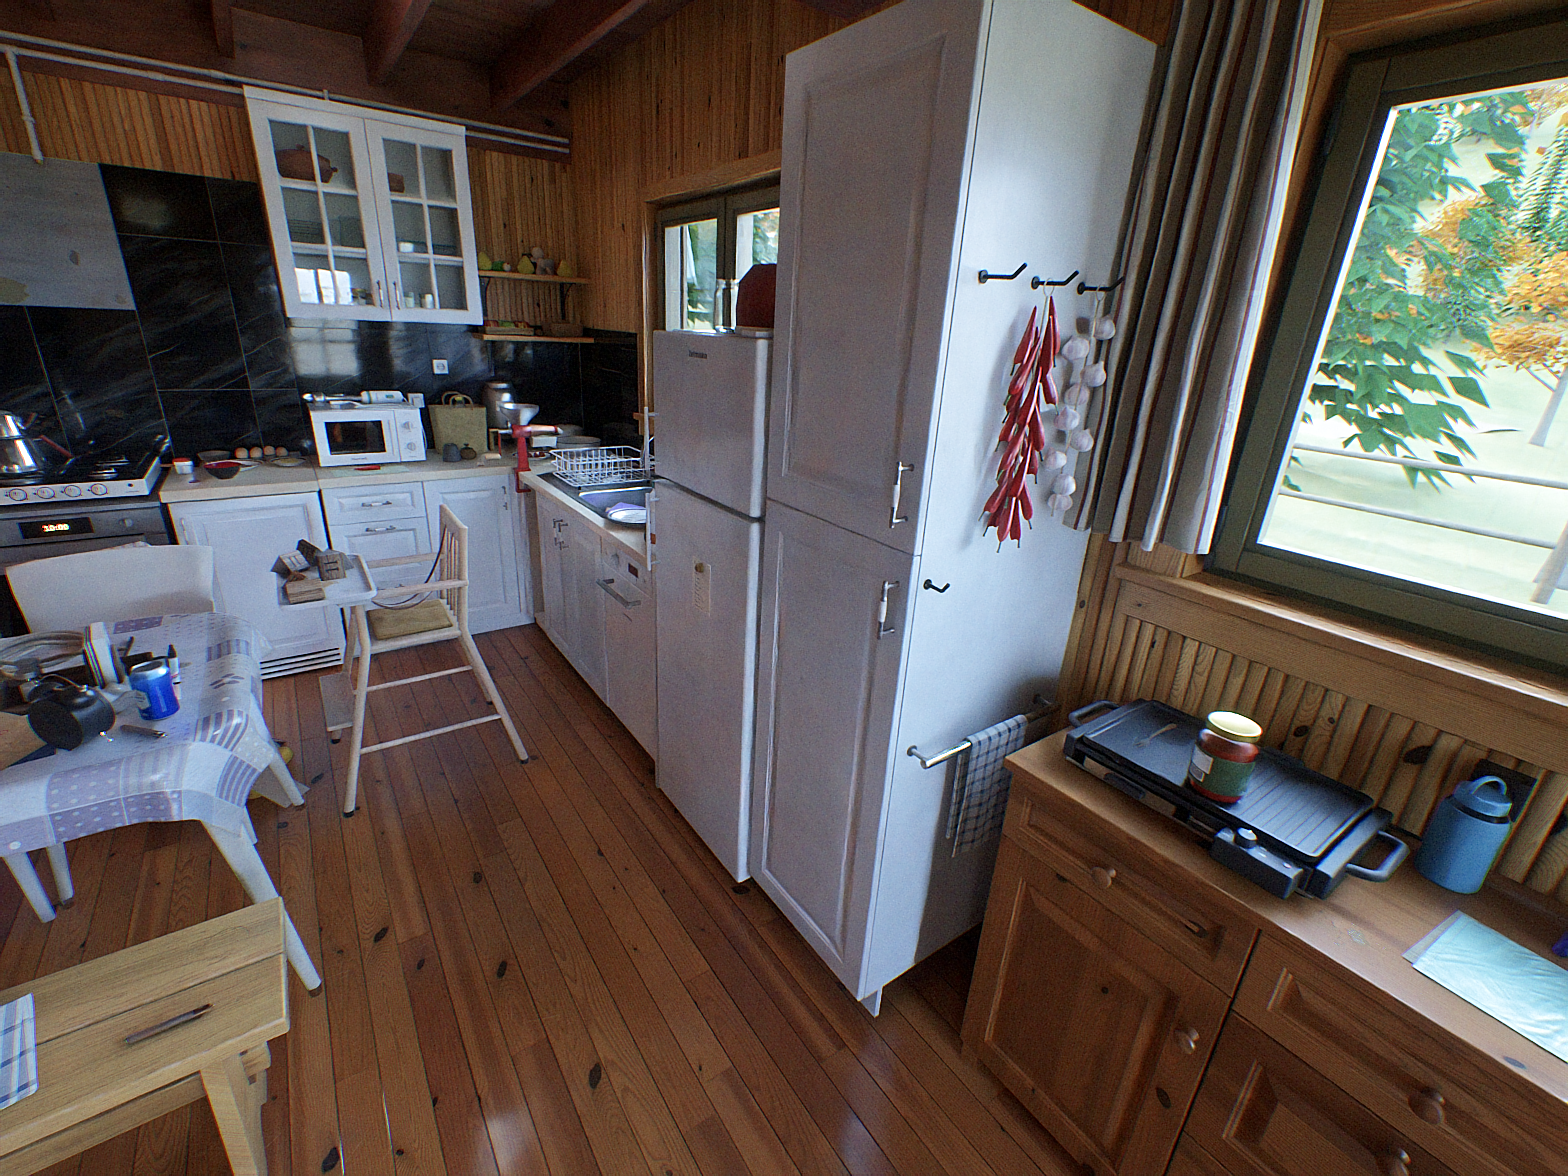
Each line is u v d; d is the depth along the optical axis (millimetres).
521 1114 1495
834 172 1275
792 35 2137
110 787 1329
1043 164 1141
